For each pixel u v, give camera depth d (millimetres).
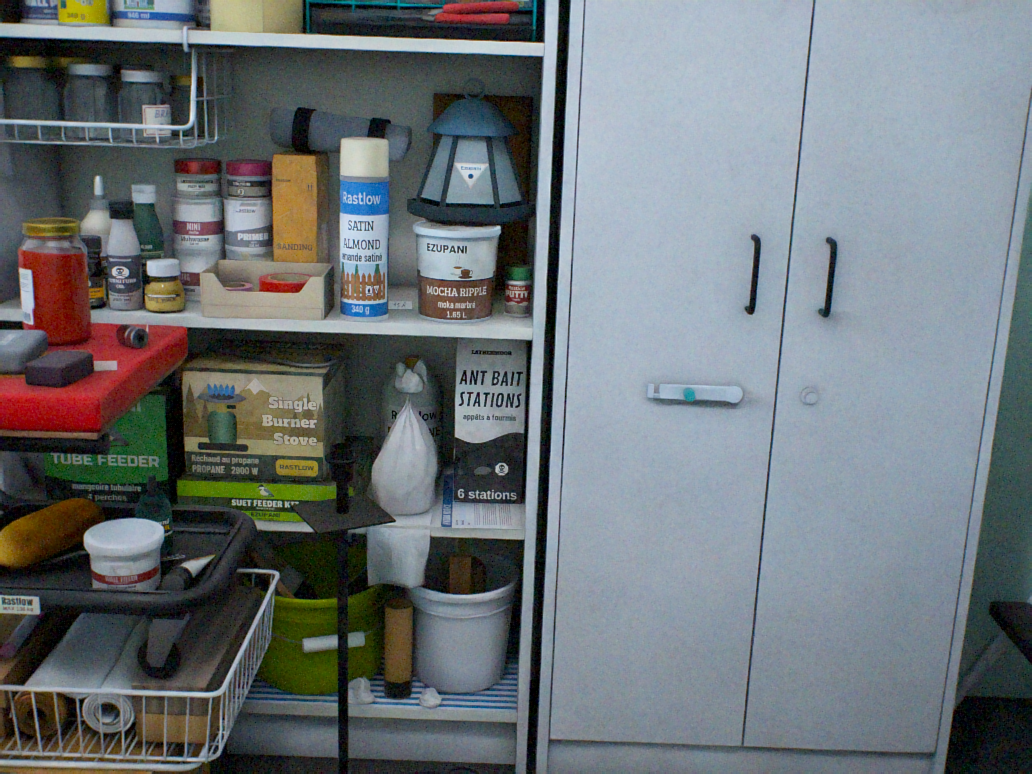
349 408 1974
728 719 1782
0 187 1664
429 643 1832
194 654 1496
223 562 1483
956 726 2011
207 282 1633
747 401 1652
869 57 1529
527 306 1715
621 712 1781
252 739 1851
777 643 1748
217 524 1649
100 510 1589
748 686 1772
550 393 1797
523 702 1795
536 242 1643
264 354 1782
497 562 1932
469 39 1562
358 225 1616
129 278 1647
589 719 1785
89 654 1522
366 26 1552
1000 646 1944
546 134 1574
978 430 1659
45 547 1484
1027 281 1915
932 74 1534
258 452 1707
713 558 1714
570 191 1578
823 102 1544
